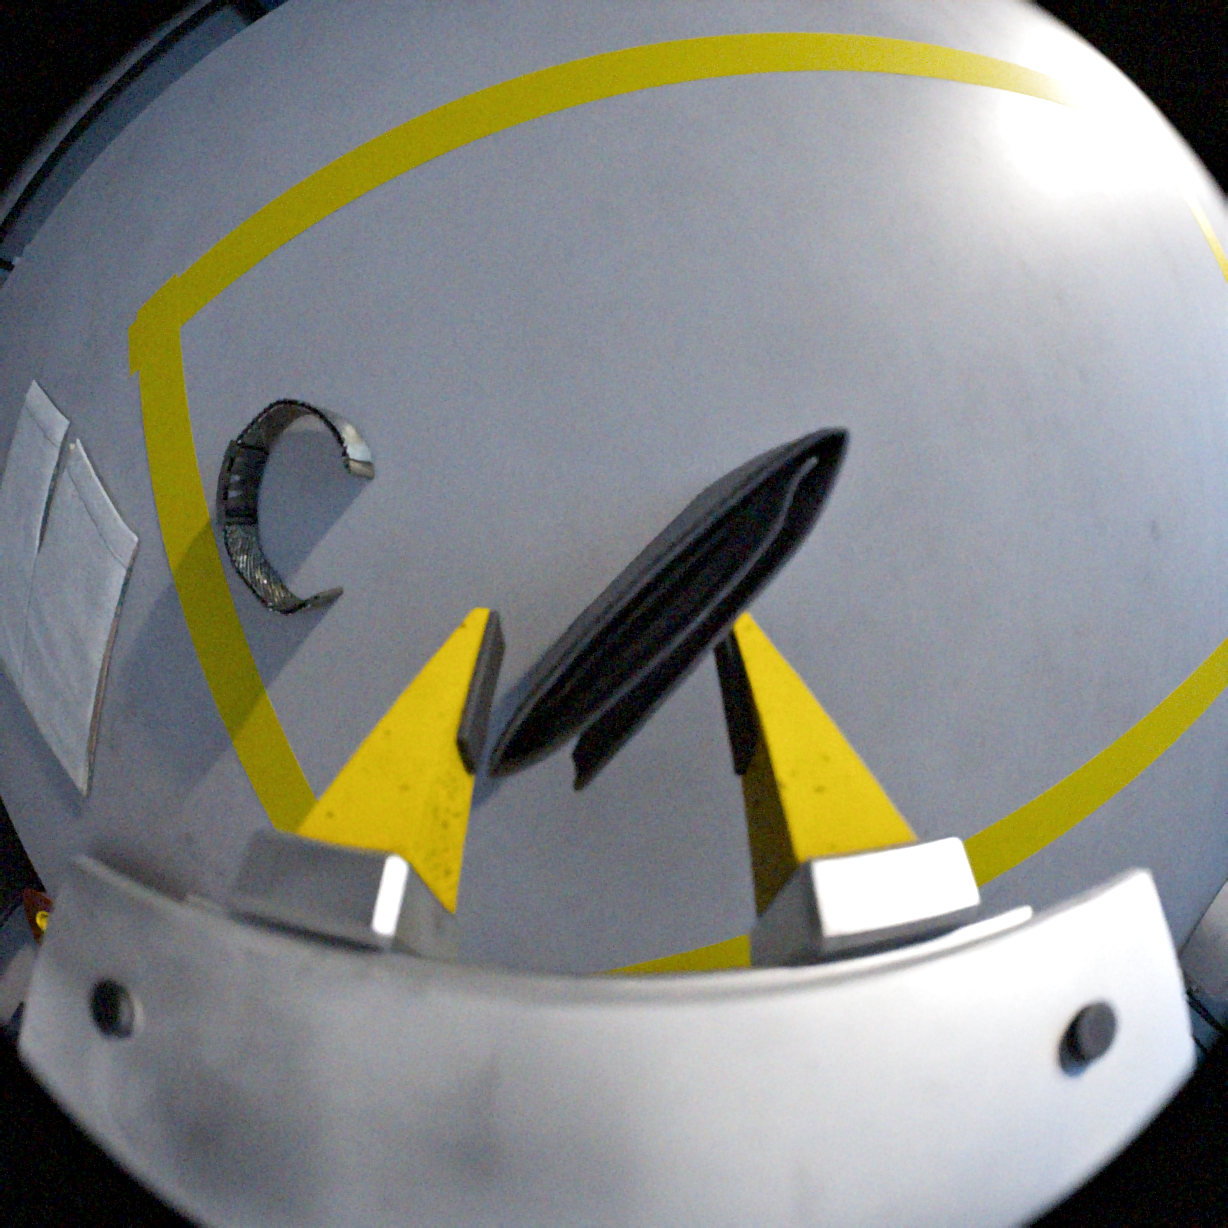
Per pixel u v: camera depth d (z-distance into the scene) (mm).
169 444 188
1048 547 174
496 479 184
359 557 191
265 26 137
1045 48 104
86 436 191
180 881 230
